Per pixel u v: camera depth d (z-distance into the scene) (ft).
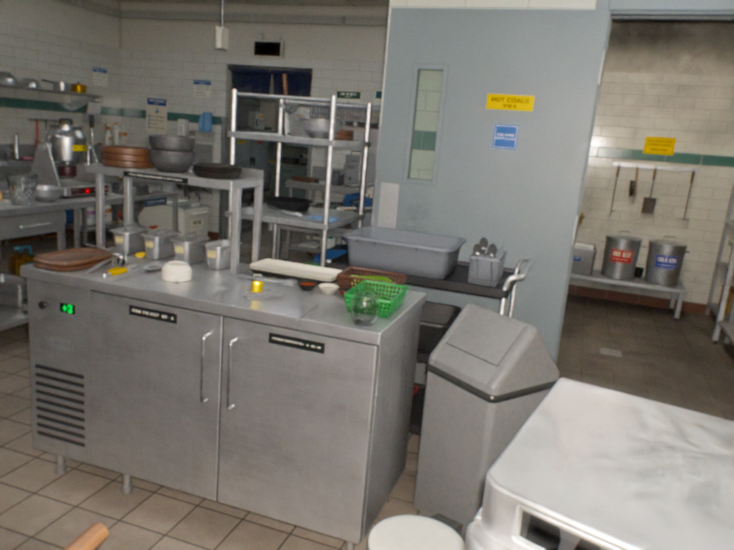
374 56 22.057
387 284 7.441
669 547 2.727
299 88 23.514
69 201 13.232
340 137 10.666
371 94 22.343
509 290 8.789
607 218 20.459
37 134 22.148
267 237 27.208
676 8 9.134
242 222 30.675
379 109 11.338
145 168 8.494
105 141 25.263
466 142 10.163
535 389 7.425
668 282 18.976
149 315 7.233
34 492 8.079
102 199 8.678
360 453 6.627
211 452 7.297
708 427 3.964
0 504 7.796
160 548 7.216
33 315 7.866
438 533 5.545
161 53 24.905
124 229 8.739
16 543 7.137
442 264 9.163
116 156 8.282
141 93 25.557
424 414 8.013
